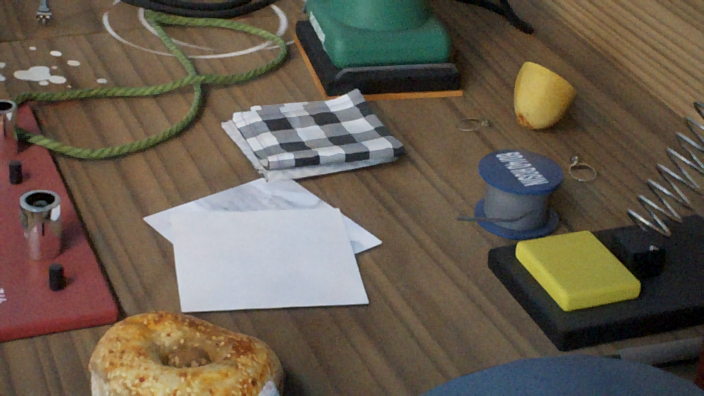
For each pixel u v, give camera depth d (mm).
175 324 737
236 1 1195
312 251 868
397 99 1066
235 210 905
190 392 686
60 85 1048
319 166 951
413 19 1069
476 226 913
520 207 899
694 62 1054
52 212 821
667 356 777
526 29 1151
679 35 1067
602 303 817
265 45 1135
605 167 995
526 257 843
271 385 708
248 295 822
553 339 802
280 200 920
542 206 904
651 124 1058
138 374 698
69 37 1123
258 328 800
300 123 996
